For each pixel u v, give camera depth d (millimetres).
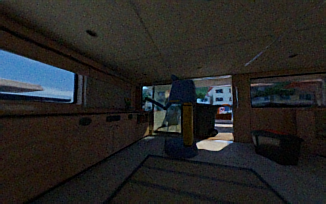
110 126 1229
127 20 787
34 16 754
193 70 1775
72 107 1246
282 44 1072
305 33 918
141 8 694
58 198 698
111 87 1841
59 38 985
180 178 899
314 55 1286
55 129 737
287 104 2090
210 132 2398
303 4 667
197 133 2350
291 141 1098
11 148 557
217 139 2112
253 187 795
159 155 1363
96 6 681
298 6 680
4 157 536
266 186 805
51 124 716
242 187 795
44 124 682
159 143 1855
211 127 2375
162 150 1532
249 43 1056
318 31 895
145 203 658
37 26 844
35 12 723
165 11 715
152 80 2374
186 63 1509
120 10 708
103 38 985
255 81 2850
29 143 619
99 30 886
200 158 1279
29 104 916
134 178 898
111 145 1248
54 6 681
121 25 833
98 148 1074
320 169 1043
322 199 692
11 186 555
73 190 768
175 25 833
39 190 657
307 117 1436
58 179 751
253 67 1648
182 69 1732
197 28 863
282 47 1123
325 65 1572
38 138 655
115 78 1958
